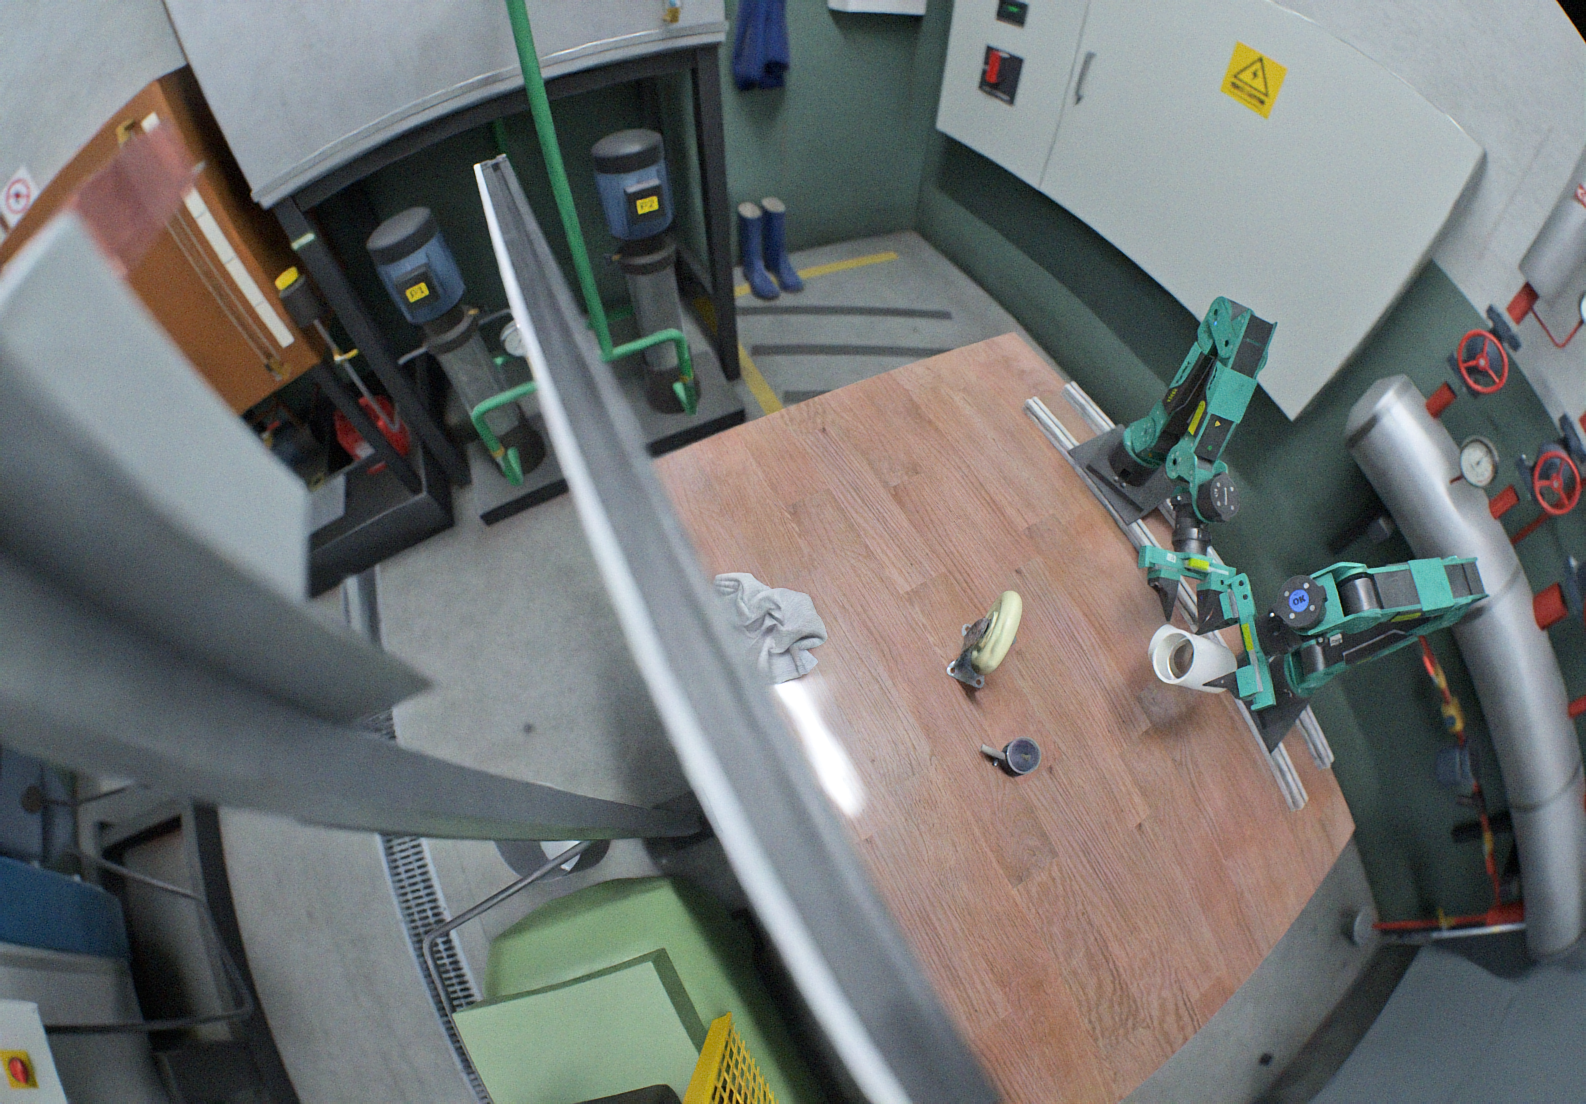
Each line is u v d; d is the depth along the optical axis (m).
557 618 1.649
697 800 1.404
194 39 0.291
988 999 0.589
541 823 0.412
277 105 0.561
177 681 0.116
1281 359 1.000
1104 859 0.666
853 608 0.855
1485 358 0.352
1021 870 0.671
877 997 0.148
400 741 1.469
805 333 2.189
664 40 0.883
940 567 0.883
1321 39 0.362
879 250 2.495
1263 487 1.381
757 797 0.174
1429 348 0.623
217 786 0.130
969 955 0.622
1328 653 0.573
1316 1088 0.604
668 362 1.709
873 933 0.153
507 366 2.168
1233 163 0.826
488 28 0.689
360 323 1.159
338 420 1.687
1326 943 1.007
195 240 0.649
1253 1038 0.915
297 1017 1.007
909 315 2.248
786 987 1.185
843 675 0.809
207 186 0.601
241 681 0.153
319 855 1.283
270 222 0.906
